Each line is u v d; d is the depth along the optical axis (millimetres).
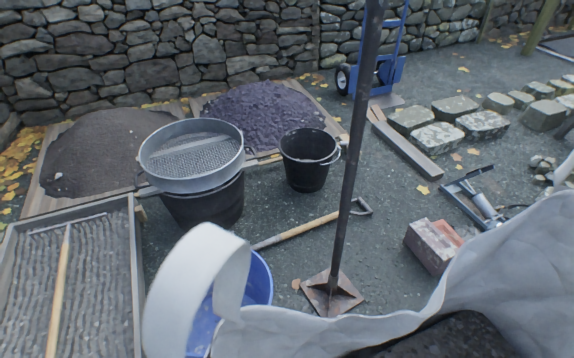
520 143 2099
